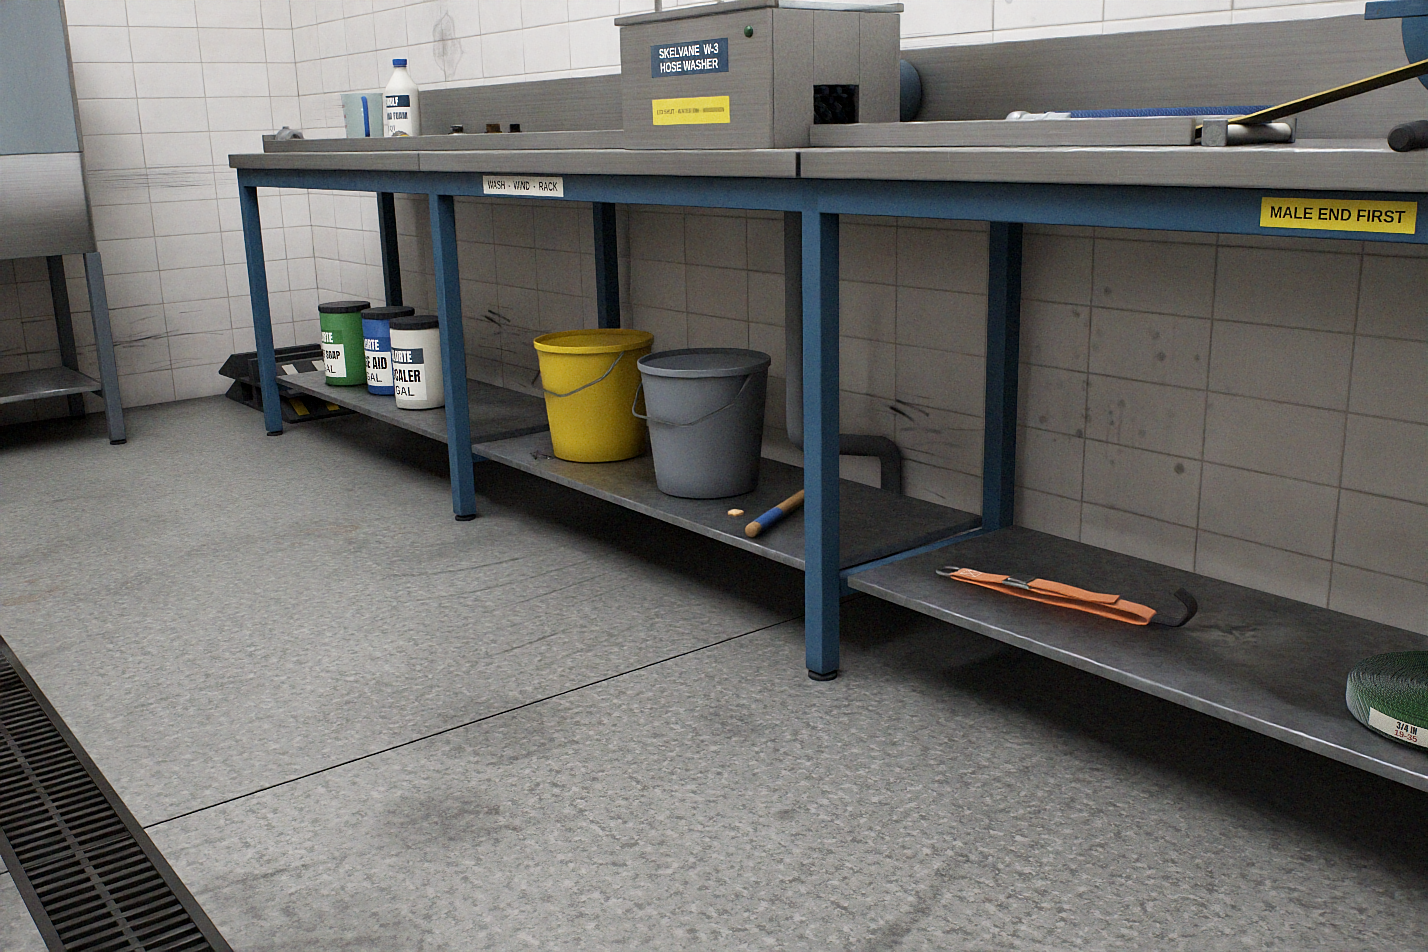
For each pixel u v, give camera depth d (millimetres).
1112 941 1409
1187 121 1511
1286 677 1628
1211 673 1647
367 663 2212
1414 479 1793
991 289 2213
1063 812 1676
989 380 2252
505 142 2711
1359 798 1687
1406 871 1520
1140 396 2115
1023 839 1616
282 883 1562
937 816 1676
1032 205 1605
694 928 1455
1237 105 1876
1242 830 1620
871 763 1820
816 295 1937
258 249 3793
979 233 2314
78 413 4235
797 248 2276
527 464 2778
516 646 2269
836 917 1468
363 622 2399
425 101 3794
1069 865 1556
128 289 4336
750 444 2482
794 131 1986
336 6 4196
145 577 2678
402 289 4181
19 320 4149
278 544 2874
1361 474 1851
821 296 1934
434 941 1443
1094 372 2177
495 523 2986
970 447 2421
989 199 1655
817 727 1933
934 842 1615
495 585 2577
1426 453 1774
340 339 3668
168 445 3841
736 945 1422
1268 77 1833
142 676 2180
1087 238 2141
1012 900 1490
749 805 1716
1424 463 1779
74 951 1449
